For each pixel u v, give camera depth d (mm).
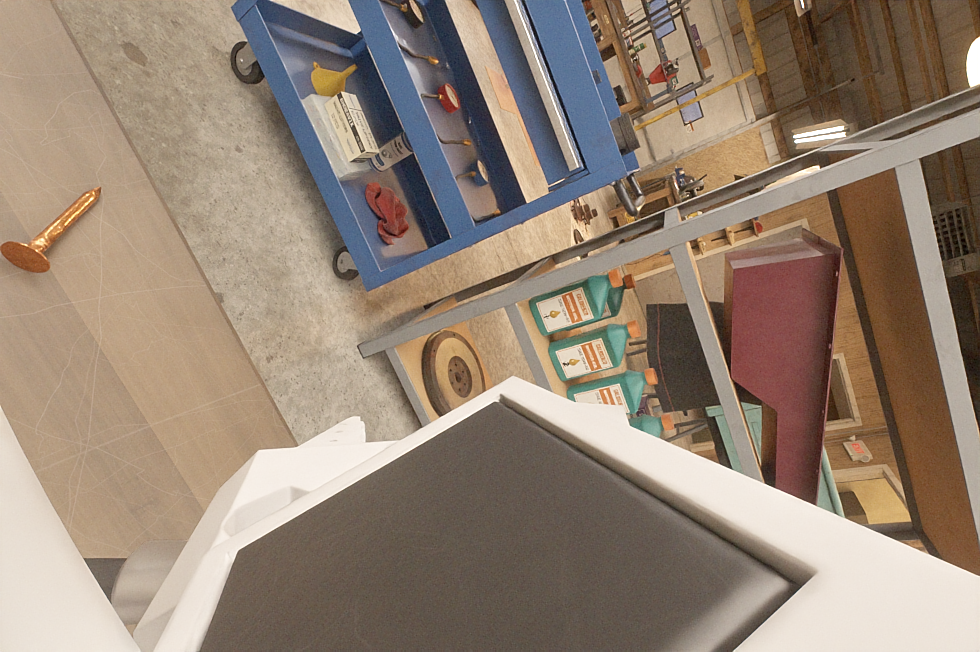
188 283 142
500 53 898
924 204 751
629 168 1291
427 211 1571
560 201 953
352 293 1367
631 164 1285
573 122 894
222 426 139
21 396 102
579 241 4129
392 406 1378
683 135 8315
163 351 130
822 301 923
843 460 5404
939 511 1137
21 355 104
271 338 1079
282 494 59
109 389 116
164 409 126
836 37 7261
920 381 991
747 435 994
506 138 3133
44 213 115
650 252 936
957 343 799
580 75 861
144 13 1029
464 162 1265
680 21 7750
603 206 5923
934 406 959
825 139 6007
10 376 101
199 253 982
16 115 116
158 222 139
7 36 119
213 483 132
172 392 129
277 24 1202
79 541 103
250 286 1069
